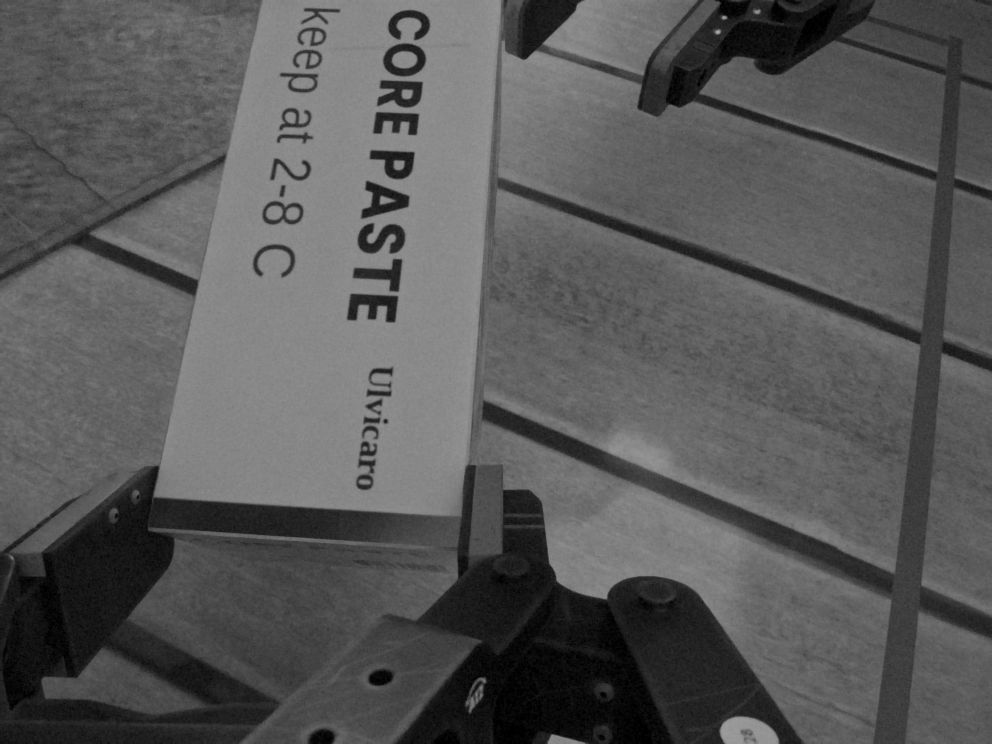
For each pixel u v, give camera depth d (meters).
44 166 0.430
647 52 0.569
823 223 0.463
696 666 0.079
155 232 0.410
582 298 0.407
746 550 0.325
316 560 0.177
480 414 0.191
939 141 0.532
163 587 0.294
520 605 0.091
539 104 0.515
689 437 0.358
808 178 0.490
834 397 0.380
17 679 0.101
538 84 0.529
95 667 0.273
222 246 0.156
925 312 0.423
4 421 0.332
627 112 0.518
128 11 0.538
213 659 0.279
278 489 0.138
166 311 0.378
